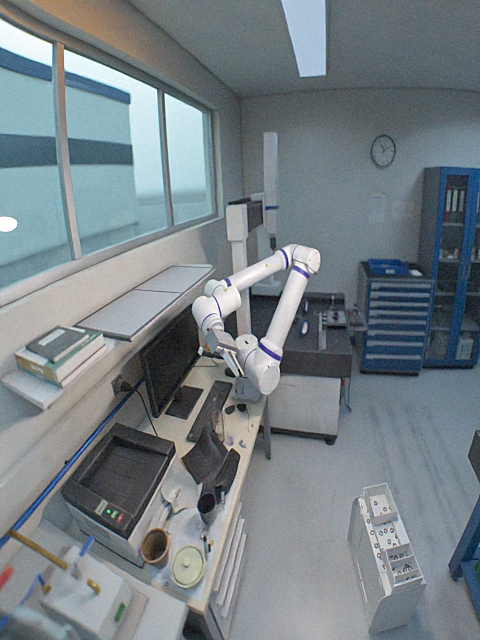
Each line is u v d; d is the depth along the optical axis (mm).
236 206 1703
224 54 1886
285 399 2051
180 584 655
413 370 2714
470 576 971
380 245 3062
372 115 2754
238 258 1818
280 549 1390
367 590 1078
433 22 1397
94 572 530
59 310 869
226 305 1158
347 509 1595
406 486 1686
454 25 1382
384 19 1443
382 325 2665
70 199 977
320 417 2029
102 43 1008
